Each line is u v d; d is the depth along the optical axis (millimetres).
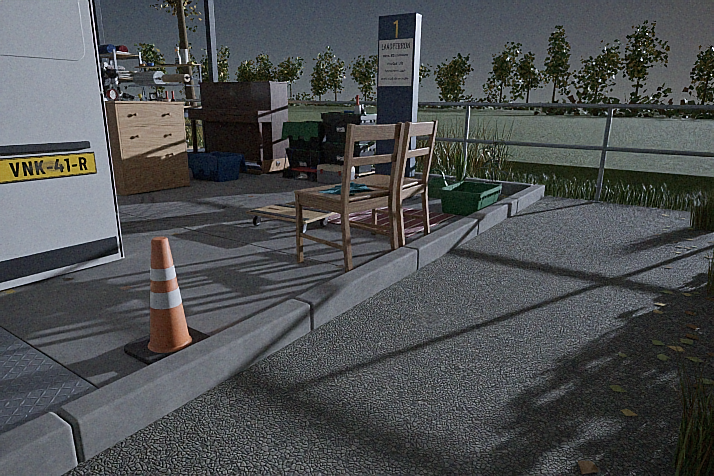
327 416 1527
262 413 1537
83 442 1311
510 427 1486
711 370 1824
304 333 2057
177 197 4936
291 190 5413
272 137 6554
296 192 2852
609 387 1705
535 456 1365
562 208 4661
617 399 1636
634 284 2696
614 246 3421
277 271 2824
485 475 1293
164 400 1510
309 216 3676
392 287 2603
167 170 5305
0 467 1147
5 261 2431
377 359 1870
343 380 1726
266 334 1856
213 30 7304
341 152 5958
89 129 2669
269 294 2486
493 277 2775
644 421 1523
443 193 4320
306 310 2042
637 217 4326
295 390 1662
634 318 2263
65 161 2586
